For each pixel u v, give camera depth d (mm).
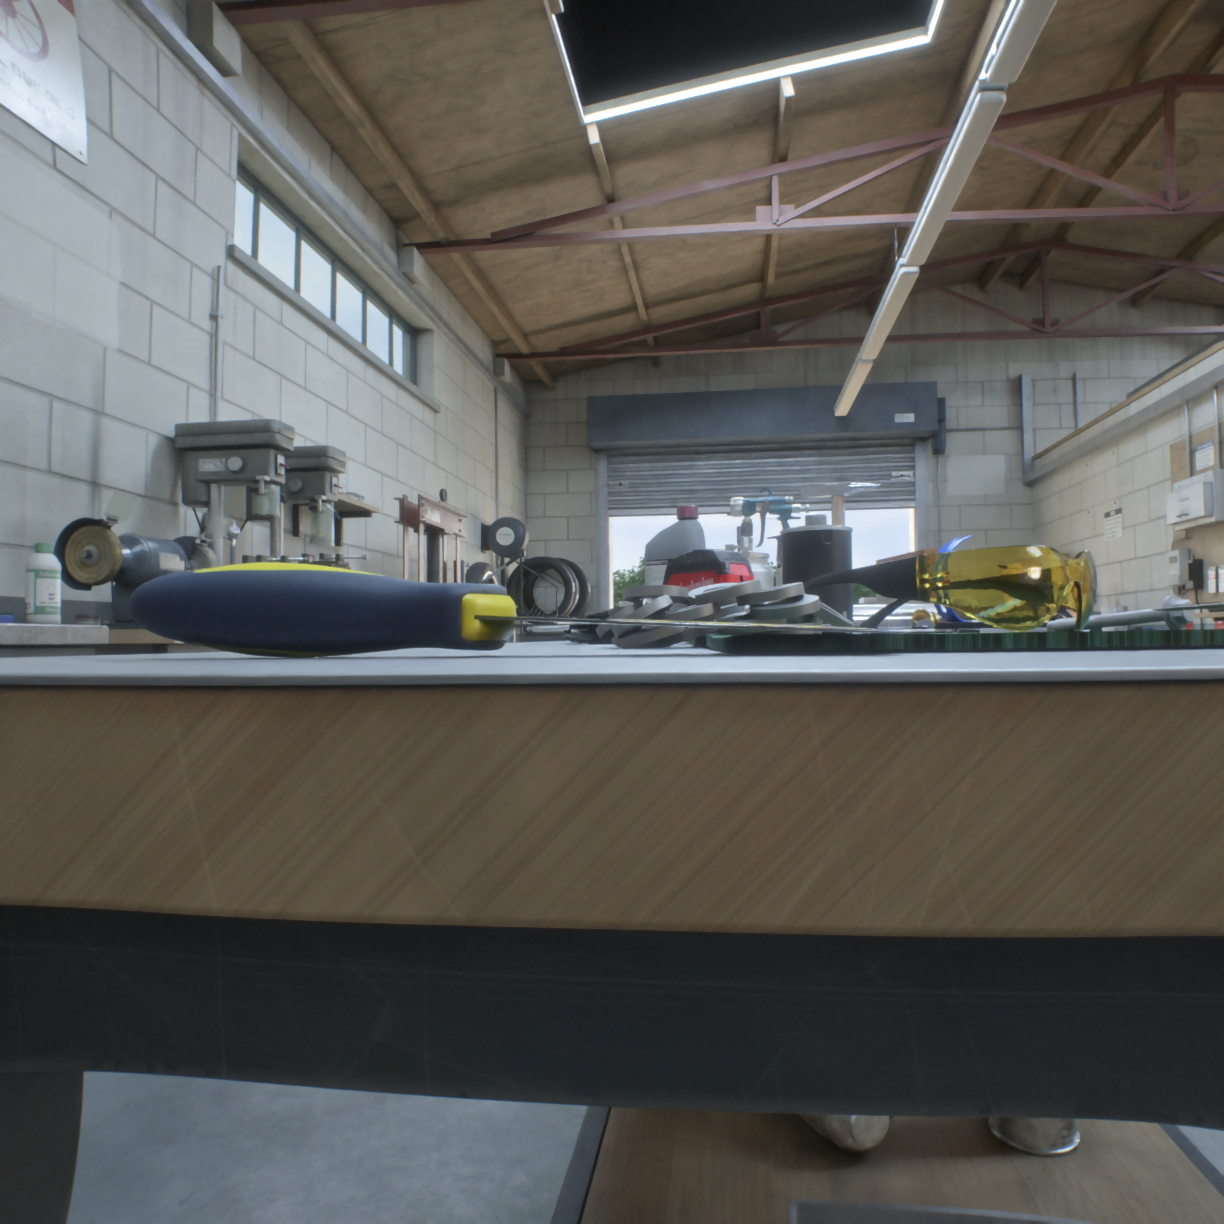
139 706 136
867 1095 166
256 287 3645
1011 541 7941
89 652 1840
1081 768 121
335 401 4385
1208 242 6555
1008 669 122
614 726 128
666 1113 1110
